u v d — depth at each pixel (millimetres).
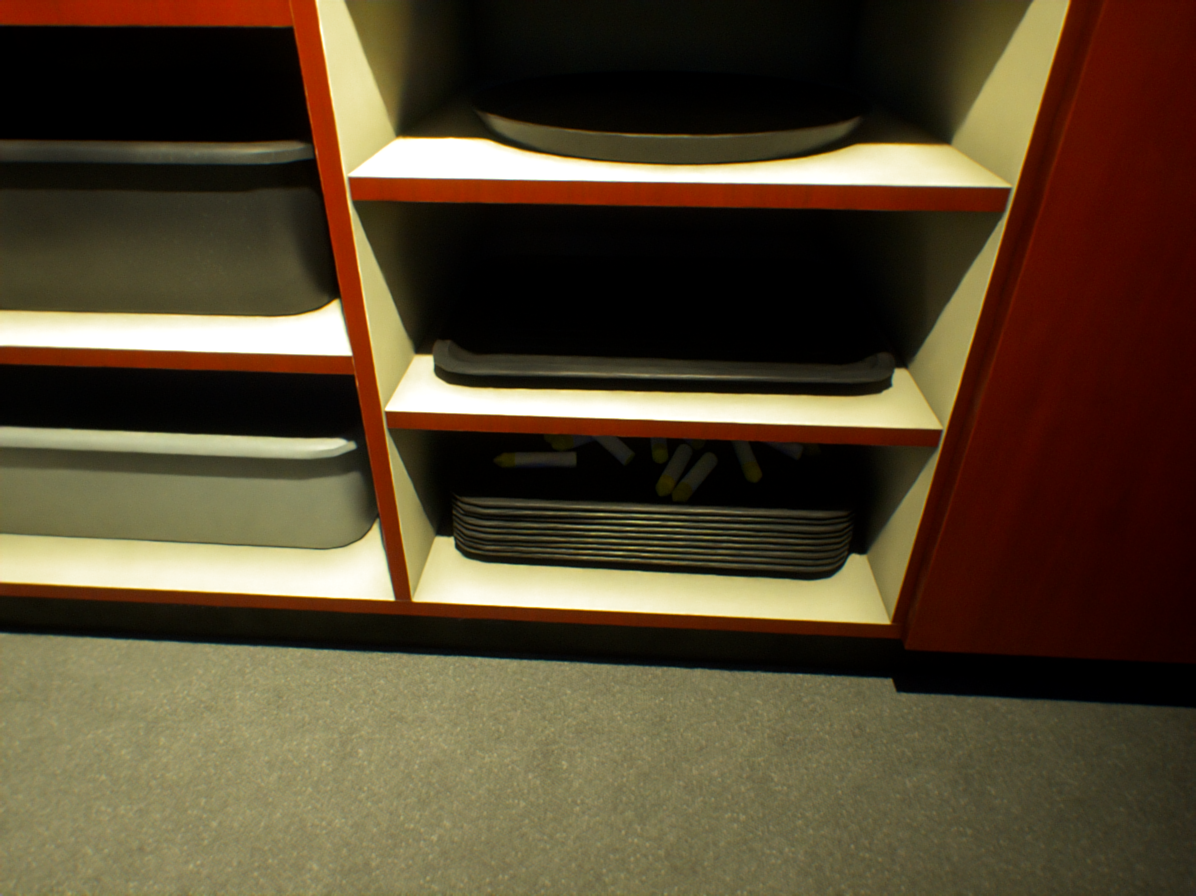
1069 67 486
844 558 789
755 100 791
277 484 773
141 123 952
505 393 681
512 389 687
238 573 802
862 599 770
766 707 805
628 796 721
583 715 797
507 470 840
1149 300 541
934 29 682
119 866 666
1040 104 498
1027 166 518
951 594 693
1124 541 650
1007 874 660
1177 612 687
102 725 787
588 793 723
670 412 653
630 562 788
